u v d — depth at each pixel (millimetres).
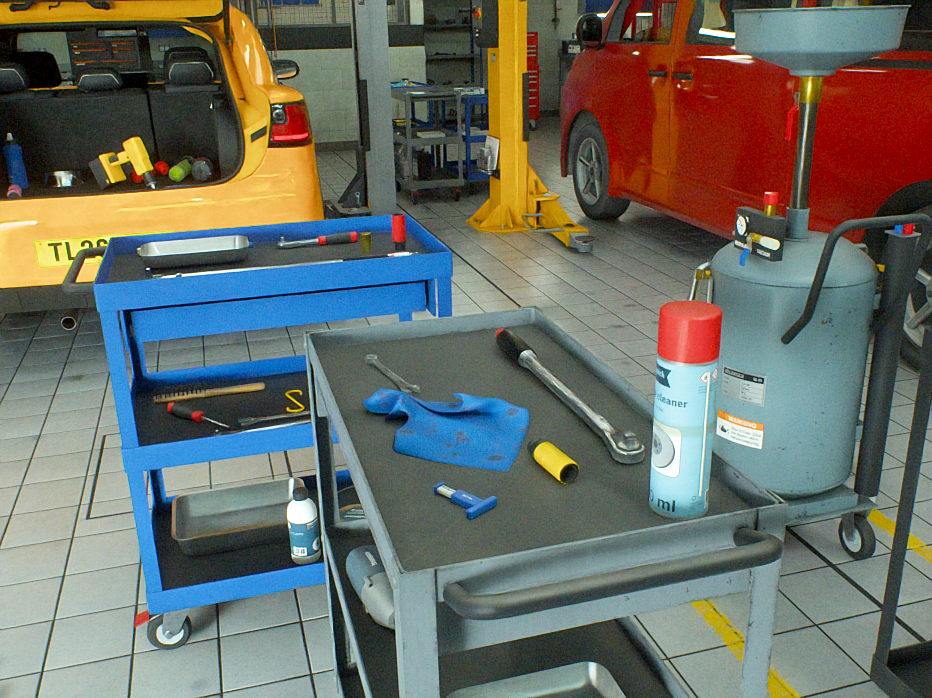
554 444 1180
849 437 2262
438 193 7672
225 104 3769
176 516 2281
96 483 2888
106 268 1974
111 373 1819
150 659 2071
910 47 3377
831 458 2242
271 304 1895
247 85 3832
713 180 4799
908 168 3447
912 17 5136
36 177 4186
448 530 986
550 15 12996
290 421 2093
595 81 6049
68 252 3515
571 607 978
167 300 1800
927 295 3515
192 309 1852
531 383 1381
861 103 3635
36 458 3066
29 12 3778
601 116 6015
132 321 1826
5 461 3049
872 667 1754
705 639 2091
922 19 5162
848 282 2087
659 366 960
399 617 876
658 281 4944
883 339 2185
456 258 5534
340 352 1532
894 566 1666
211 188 3637
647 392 3480
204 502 2392
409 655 885
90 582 2367
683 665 2009
